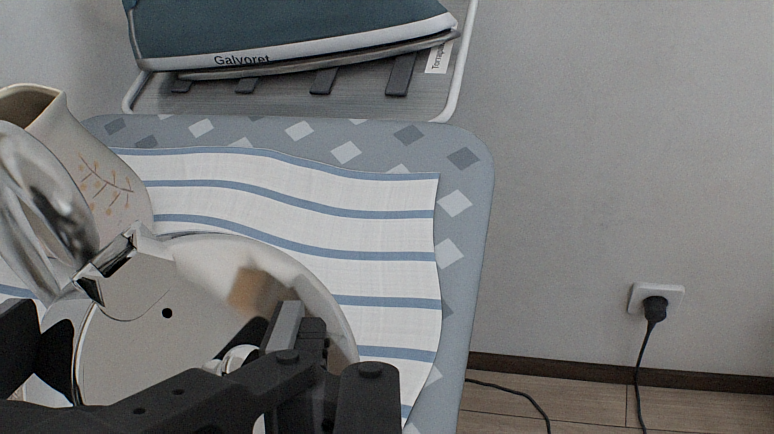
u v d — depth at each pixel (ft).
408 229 1.392
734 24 2.068
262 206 1.492
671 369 3.924
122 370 0.546
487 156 1.509
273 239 1.427
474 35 2.346
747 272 3.058
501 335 3.981
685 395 3.997
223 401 0.390
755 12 2.012
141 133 1.725
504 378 4.262
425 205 1.425
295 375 0.446
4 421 0.373
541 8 2.200
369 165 1.530
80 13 2.135
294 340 0.538
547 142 2.683
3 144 0.550
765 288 3.125
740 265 3.029
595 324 3.683
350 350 0.665
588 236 3.095
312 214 1.453
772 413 3.818
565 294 3.508
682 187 2.715
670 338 3.650
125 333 0.557
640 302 3.368
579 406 4.067
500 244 3.279
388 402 0.409
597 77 2.375
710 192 2.701
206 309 0.600
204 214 1.501
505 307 3.724
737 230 2.845
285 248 1.407
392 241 1.380
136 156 1.661
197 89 1.919
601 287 3.394
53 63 2.037
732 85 2.260
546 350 4.021
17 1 1.838
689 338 3.613
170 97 1.915
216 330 0.598
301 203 1.479
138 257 0.579
